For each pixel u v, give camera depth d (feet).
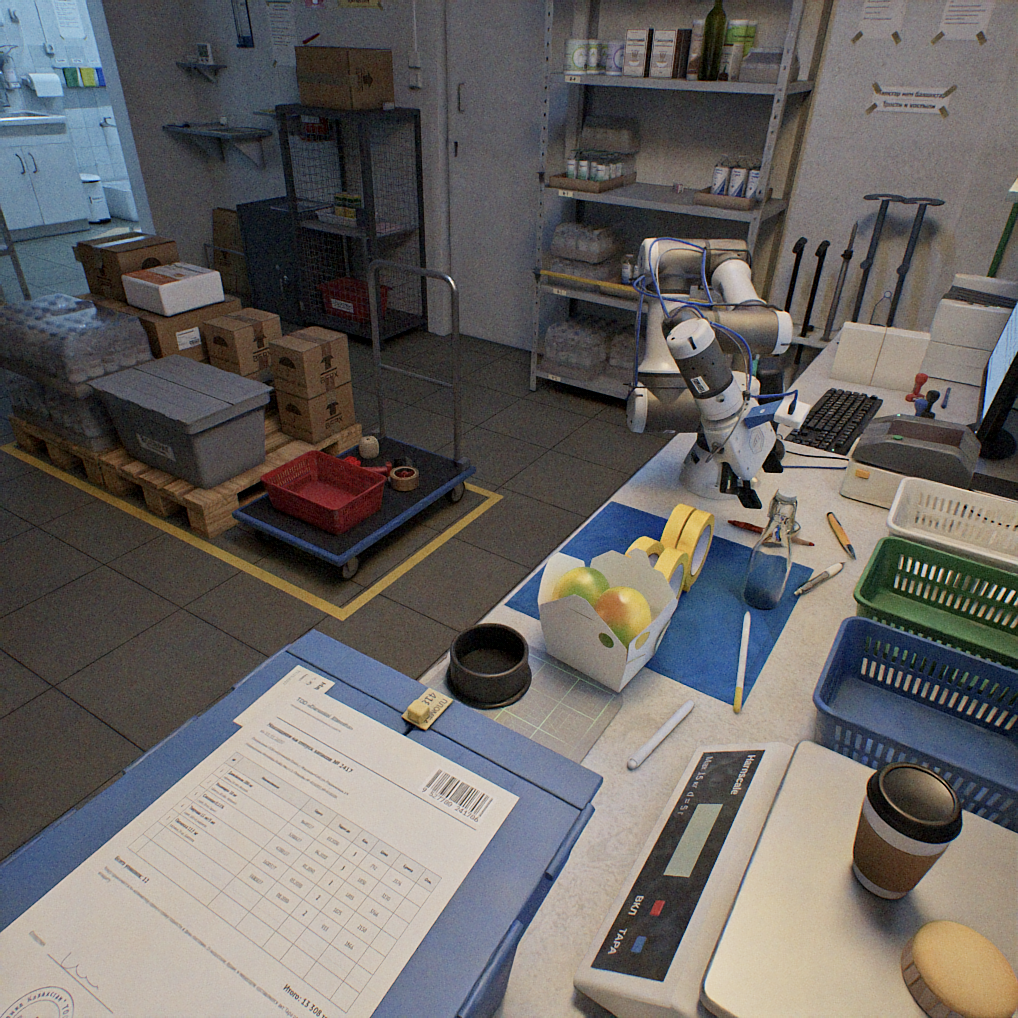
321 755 1.813
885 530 4.217
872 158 9.800
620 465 10.583
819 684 2.784
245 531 8.971
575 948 2.251
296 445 9.851
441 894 1.530
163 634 7.426
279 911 1.496
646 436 11.377
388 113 12.485
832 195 10.220
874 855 1.976
